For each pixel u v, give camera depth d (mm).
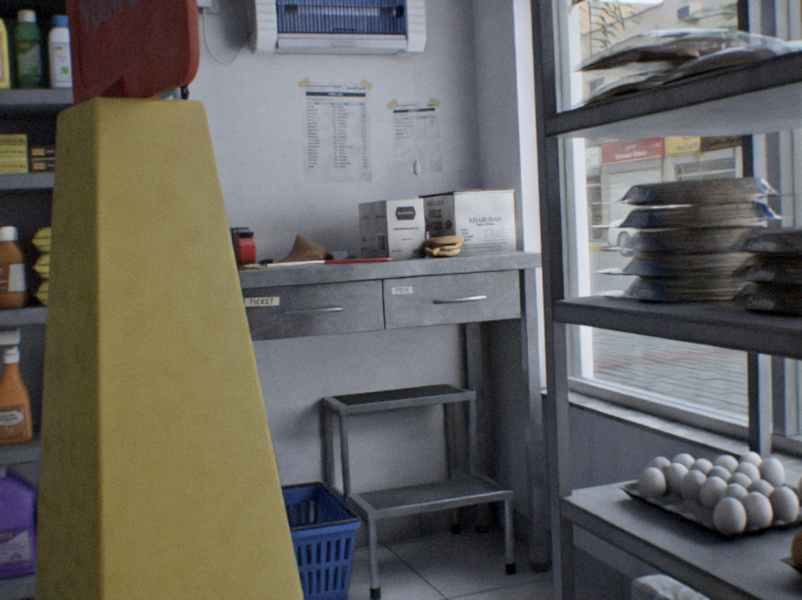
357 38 2605
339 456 2770
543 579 2474
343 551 2369
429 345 2843
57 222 770
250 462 760
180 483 724
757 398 1716
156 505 712
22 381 2294
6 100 2134
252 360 768
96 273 698
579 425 2411
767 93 1090
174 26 686
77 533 723
